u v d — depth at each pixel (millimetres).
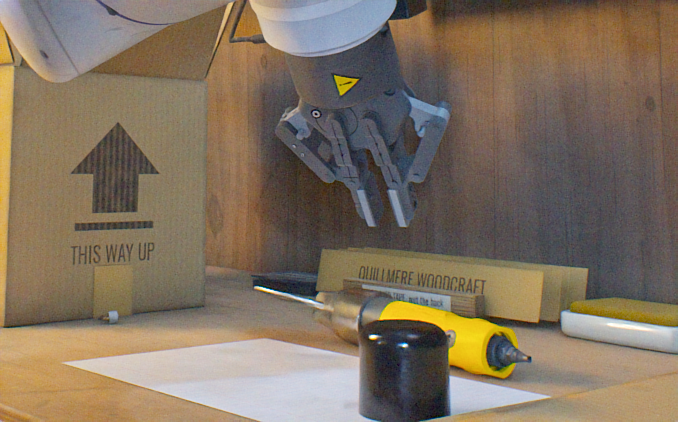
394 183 792
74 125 1083
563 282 1083
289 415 680
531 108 1228
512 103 1249
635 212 1120
